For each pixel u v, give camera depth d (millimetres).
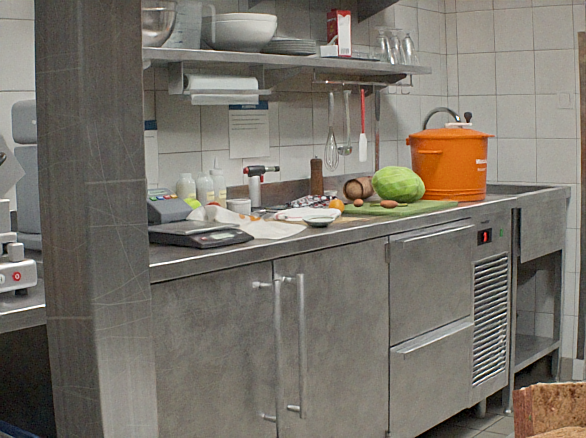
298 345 2296
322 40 3423
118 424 317
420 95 4016
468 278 3116
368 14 3565
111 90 307
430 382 2945
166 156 2818
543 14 3843
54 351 323
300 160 3351
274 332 2212
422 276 2860
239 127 3073
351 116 3596
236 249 2138
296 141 3327
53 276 318
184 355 2038
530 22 3889
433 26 4085
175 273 1980
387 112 3803
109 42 305
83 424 316
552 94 3863
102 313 309
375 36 3707
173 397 2015
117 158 311
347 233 2488
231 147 3047
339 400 2533
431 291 2912
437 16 4112
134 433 323
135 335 322
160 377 1981
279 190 3235
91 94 300
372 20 3685
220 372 2136
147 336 327
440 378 2998
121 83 311
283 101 3256
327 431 2495
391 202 2873
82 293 307
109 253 311
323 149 3459
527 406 736
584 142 3785
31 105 2145
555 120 3868
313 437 2444
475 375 3457
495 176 4093
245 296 2194
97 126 303
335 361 2506
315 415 2446
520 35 3930
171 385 2009
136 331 322
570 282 3897
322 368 2460
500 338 3375
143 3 2392
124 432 319
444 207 2992
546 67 3866
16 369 2124
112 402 314
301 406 2309
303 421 2404
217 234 2227
